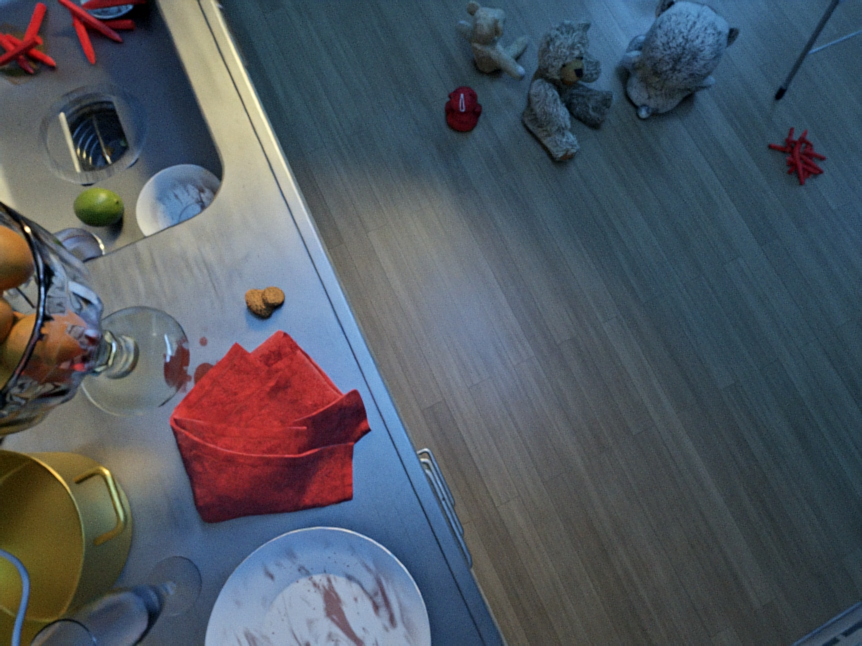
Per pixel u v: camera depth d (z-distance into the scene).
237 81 0.587
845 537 1.310
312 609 0.469
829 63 1.624
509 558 1.279
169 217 0.747
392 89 1.556
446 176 1.498
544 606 1.257
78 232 0.706
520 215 1.478
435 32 1.604
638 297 1.435
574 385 1.377
